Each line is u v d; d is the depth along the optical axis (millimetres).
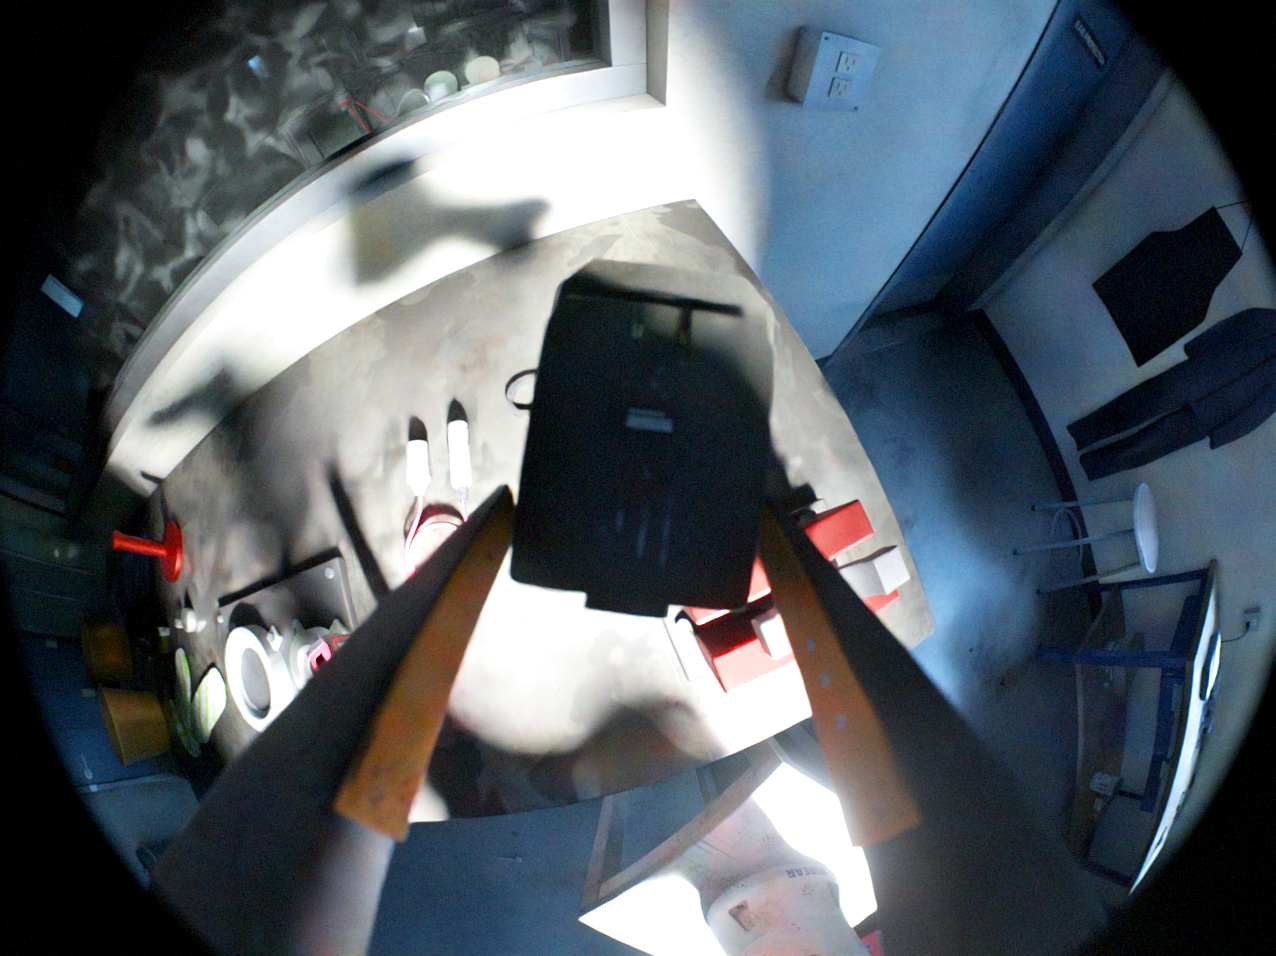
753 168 430
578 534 85
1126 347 649
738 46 239
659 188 427
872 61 226
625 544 85
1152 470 618
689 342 89
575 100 308
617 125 317
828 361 1336
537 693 283
